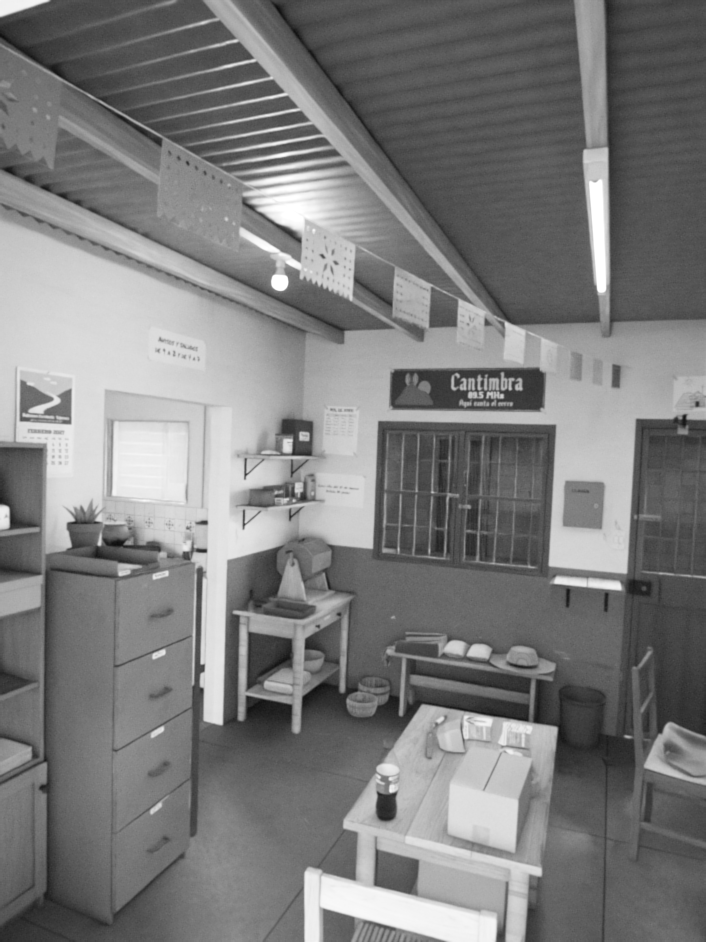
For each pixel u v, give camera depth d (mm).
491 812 1747
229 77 1537
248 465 4253
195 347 3648
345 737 4015
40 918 2364
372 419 4746
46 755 2443
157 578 2481
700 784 2714
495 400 4404
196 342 3654
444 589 4572
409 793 2013
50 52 1453
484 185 2126
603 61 1253
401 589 4693
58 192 2322
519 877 1716
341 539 4864
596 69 1281
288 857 2802
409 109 1668
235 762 3638
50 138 967
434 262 2990
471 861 1791
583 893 2628
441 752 2301
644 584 4049
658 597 4007
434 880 2221
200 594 2744
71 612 2374
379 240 2696
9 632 2425
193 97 1647
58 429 2761
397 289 1782
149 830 2506
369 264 3044
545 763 2244
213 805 3188
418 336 4451
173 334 3460
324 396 4887
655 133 1727
